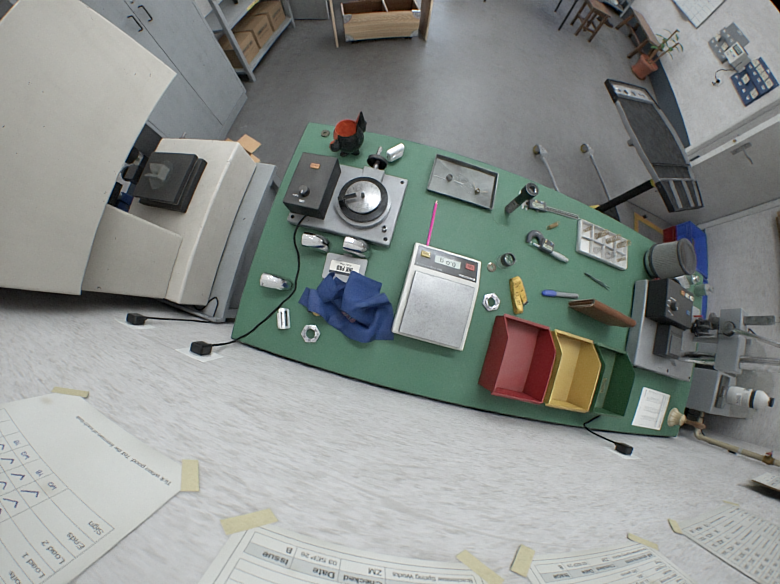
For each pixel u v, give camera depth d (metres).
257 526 0.151
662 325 0.590
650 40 1.234
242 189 0.847
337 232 0.665
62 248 0.296
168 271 0.677
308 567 0.128
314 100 1.573
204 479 0.178
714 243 1.152
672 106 1.417
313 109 1.567
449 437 0.447
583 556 0.154
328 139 0.712
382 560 0.150
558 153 1.548
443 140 1.548
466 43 1.619
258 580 0.105
